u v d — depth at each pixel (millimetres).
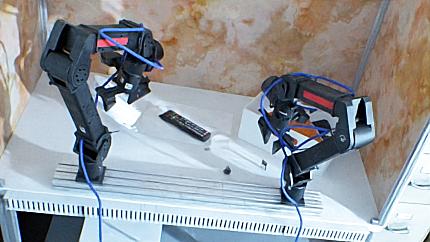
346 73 1904
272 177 1621
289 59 1842
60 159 1456
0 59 1325
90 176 1365
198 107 1802
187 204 1446
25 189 1345
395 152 1541
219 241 2200
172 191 1433
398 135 1533
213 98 1866
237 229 1481
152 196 1419
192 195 1433
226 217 1449
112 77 1407
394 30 1644
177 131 1675
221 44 1778
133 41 1257
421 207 2541
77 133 1298
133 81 1371
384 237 2667
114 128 1611
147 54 1319
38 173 1397
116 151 1536
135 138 1600
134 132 1620
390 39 1669
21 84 1522
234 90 1910
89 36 1073
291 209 1502
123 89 1390
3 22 1319
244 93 1923
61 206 1353
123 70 1359
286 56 1833
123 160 1515
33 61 1620
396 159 1529
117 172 1429
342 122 1208
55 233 2027
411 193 2460
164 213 1405
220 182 1507
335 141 1246
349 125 1195
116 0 1640
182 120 1686
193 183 1470
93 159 1331
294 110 1507
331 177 1693
